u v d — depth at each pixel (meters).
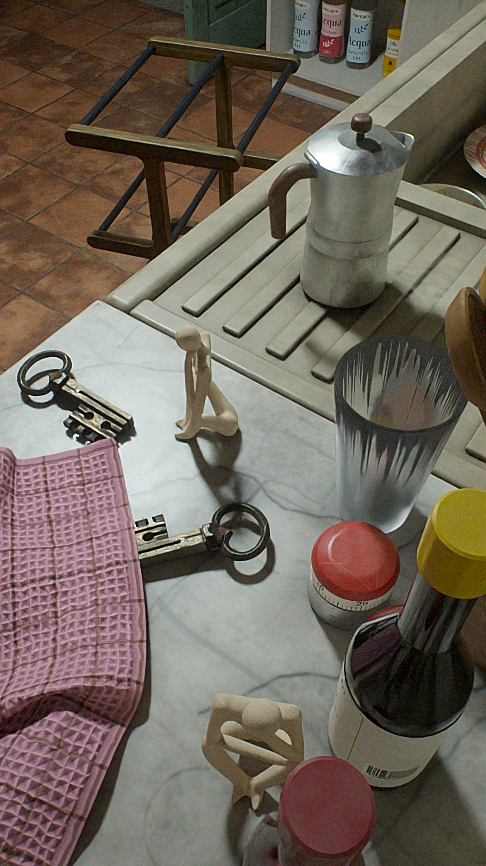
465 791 0.459
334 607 0.503
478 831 0.445
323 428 0.646
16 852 0.431
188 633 0.527
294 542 0.573
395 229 0.839
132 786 0.463
